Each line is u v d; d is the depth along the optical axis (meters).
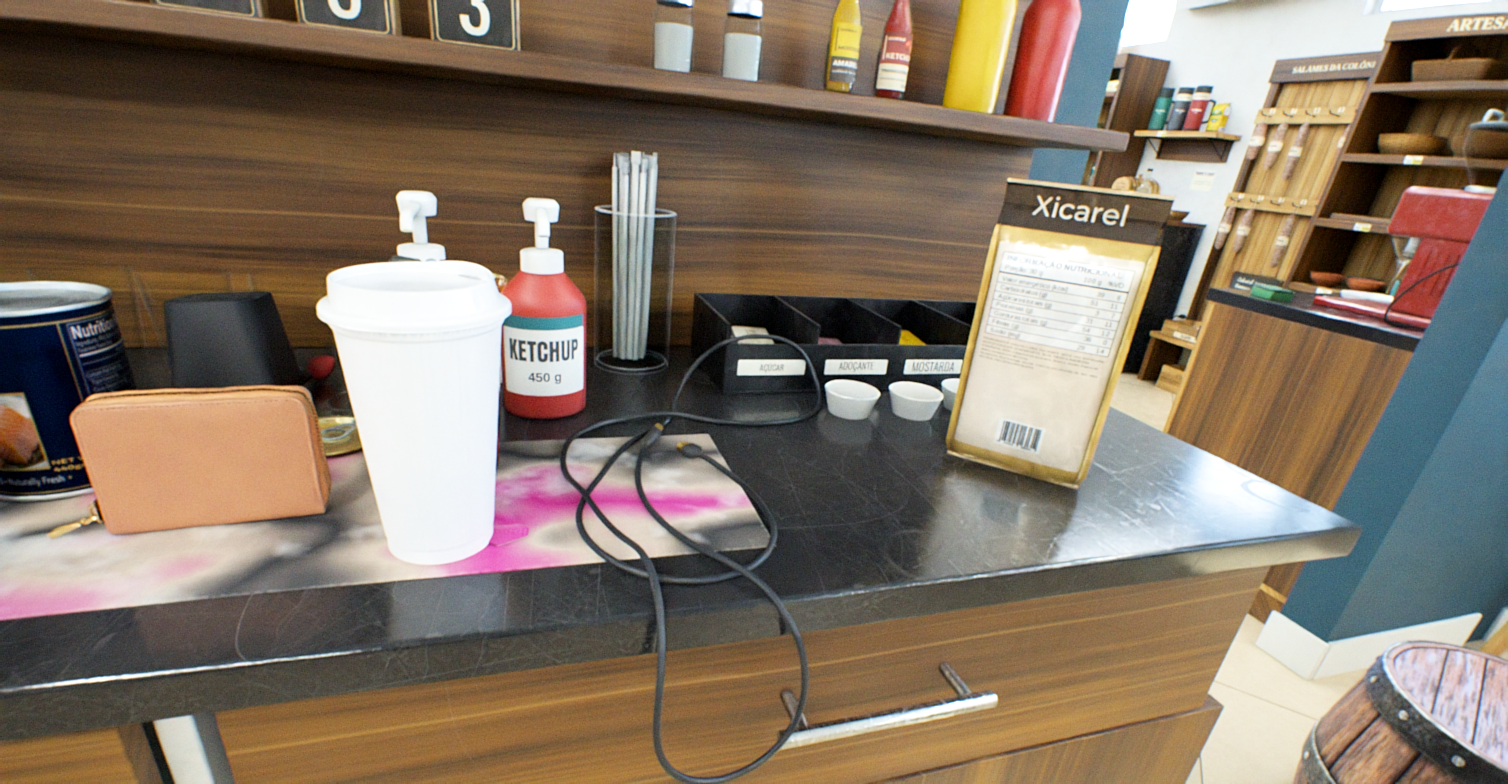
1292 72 3.623
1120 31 0.863
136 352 0.660
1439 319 1.474
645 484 0.501
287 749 0.362
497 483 0.482
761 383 0.705
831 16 0.735
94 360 0.407
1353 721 1.142
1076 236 0.511
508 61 0.538
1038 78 0.735
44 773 0.327
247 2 0.526
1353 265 3.416
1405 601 1.751
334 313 0.317
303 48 0.497
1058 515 0.517
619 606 0.370
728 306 0.813
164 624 0.325
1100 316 0.511
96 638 0.313
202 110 0.611
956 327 0.793
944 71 0.797
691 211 0.779
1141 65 4.295
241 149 0.631
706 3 0.695
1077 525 0.505
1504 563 1.835
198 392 0.382
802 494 0.511
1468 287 1.425
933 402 0.669
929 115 0.659
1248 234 3.927
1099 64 0.873
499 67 0.538
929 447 0.618
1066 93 0.876
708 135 0.750
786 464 0.557
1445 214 1.669
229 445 0.383
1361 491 1.626
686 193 0.769
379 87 0.643
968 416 0.584
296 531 0.405
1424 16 3.121
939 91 0.806
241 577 0.361
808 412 0.673
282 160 0.644
